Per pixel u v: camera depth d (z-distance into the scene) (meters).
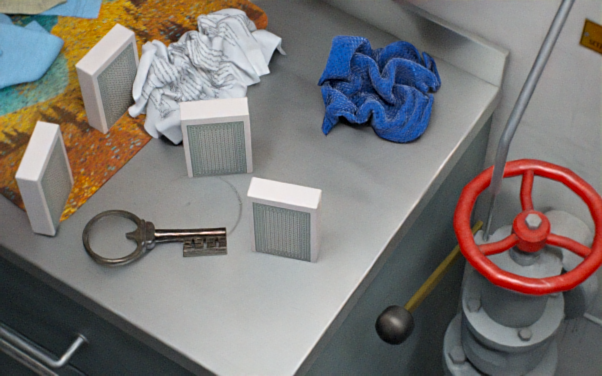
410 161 1.272
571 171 1.246
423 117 1.271
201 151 1.229
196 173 1.257
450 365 1.413
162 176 1.264
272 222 1.170
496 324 1.320
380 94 1.286
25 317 1.362
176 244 1.223
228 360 1.160
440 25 1.300
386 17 1.339
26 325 1.380
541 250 1.250
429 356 1.693
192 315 1.184
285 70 1.332
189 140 1.213
